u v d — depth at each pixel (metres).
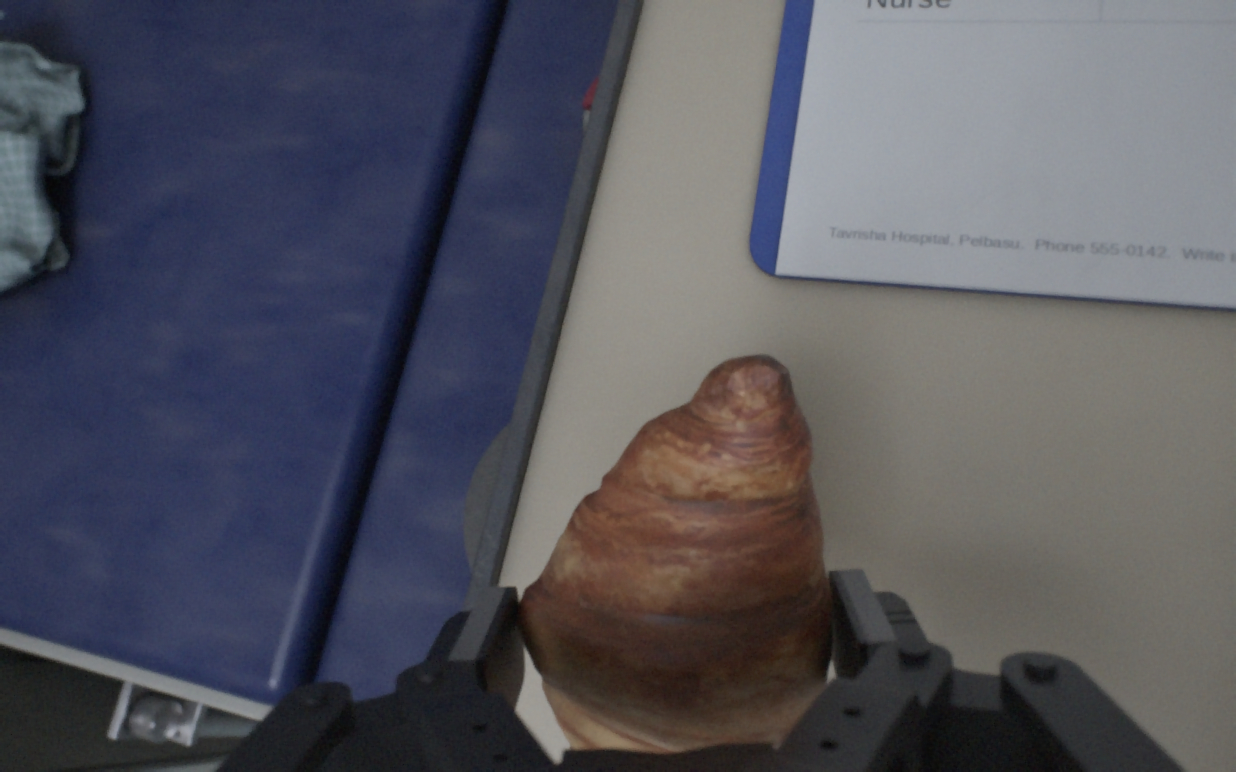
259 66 0.633
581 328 0.329
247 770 0.147
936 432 0.292
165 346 0.590
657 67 0.350
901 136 0.316
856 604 0.189
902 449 0.293
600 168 0.344
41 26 0.692
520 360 0.531
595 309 0.330
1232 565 0.264
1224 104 0.294
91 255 0.623
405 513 0.522
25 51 0.631
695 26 0.351
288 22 0.637
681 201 0.333
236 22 0.648
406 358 0.574
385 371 0.558
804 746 0.132
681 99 0.344
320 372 0.559
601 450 0.316
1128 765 0.131
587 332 0.328
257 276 0.588
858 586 0.197
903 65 0.322
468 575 0.505
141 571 0.551
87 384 0.596
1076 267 0.291
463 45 0.601
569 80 0.573
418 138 0.587
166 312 0.597
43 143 0.608
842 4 0.334
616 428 0.316
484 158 0.572
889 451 0.294
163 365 0.587
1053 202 0.298
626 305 0.327
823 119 0.324
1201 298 0.280
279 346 0.571
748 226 0.325
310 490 0.540
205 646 0.529
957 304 0.301
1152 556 0.269
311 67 0.622
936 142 0.312
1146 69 0.302
